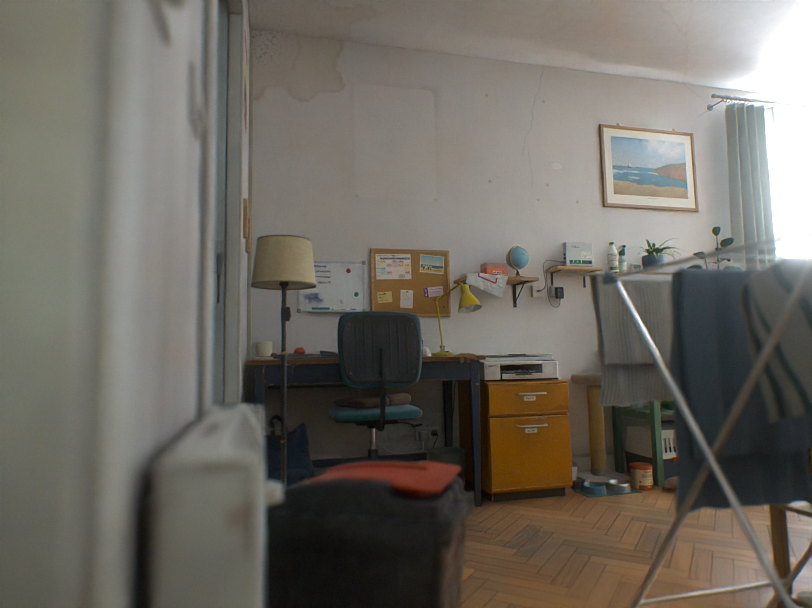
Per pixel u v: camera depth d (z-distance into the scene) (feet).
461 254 10.760
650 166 12.032
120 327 1.134
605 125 11.821
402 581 3.243
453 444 10.339
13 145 0.997
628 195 11.814
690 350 3.999
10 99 1.003
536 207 11.278
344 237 10.206
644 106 12.208
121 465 1.148
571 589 5.600
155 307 1.749
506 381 9.373
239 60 6.583
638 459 10.624
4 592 0.927
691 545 6.798
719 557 6.388
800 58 11.564
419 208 10.635
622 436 11.254
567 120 11.671
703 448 3.499
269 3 9.446
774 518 5.061
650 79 12.322
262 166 9.956
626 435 10.998
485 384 9.072
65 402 0.977
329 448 9.760
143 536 1.541
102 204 1.079
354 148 10.425
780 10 9.910
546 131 11.515
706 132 12.570
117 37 1.121
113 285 1.083
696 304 4.048
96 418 1.039
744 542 6.868
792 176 13.215
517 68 11.490
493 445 8.884
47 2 1.035
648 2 9.612
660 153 12.133
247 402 9.459
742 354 4.097
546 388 9.219
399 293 10.322
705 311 4.051
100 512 1.028
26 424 0.959
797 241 13.080
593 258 11.497
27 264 0.984
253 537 1.384
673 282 4.140
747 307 3.622
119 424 1.131
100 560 1.023
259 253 7.219
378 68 10.708
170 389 2.029
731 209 11.991
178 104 2.173
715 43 10.938
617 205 11.697
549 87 11.640
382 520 3.271
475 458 8.745
